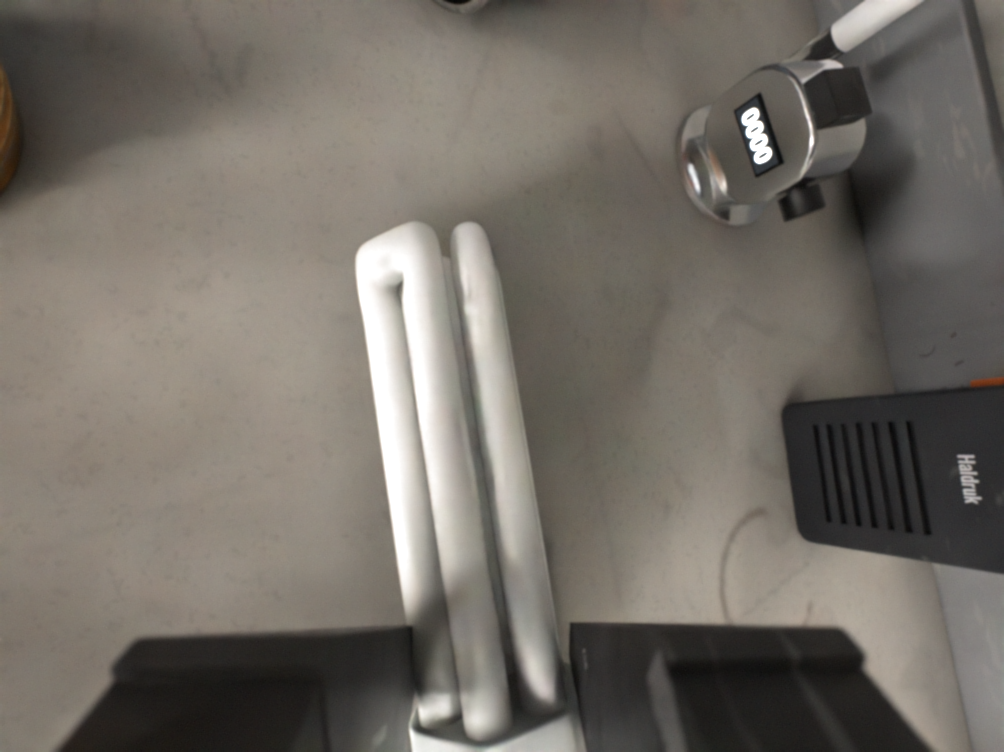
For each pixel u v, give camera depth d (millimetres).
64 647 127
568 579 186
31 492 128
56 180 137
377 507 161
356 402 162
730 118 217
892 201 268
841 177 283
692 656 67
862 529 210
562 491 189
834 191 279
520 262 193
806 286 260
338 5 175
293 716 60
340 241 166
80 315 136
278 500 150
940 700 265
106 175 142
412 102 182
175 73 152
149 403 140
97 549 132
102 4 146
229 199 154
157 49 151
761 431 235
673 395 216
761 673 67
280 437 152
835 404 217
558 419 192
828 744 57
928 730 259
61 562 128
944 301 255
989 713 261
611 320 207
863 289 279
